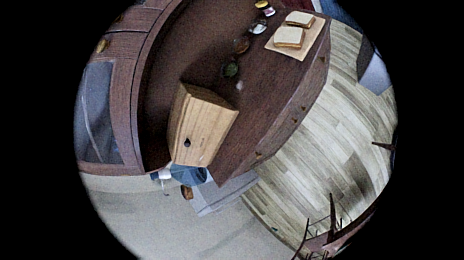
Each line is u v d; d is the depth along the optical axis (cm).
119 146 16.4
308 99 51.5
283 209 95.9
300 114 59.5
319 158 77.8
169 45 25.3
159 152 42.9
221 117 36.2
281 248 63.5
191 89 35.4
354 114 50.0
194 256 34.1
